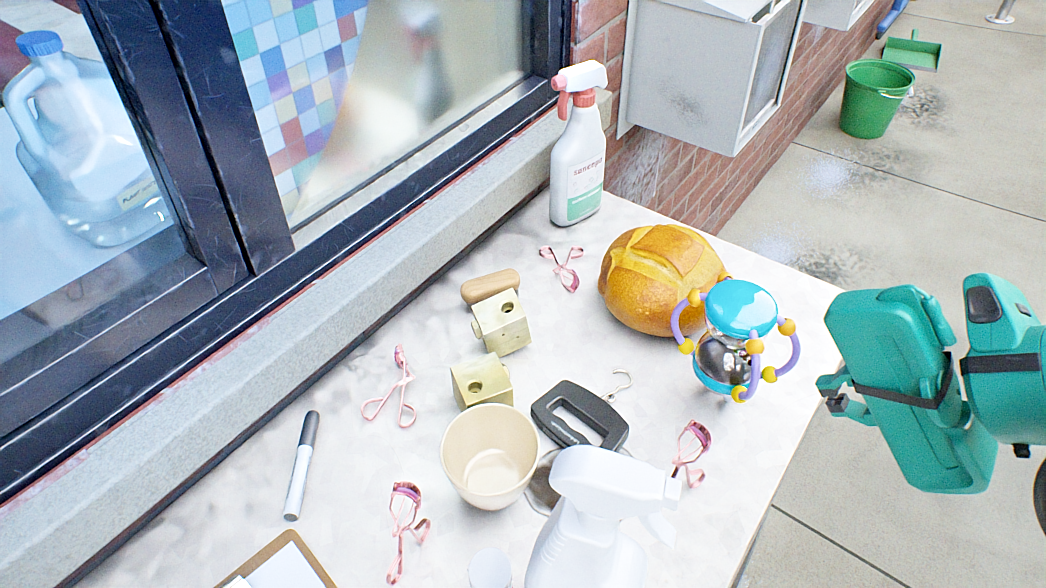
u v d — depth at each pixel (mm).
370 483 797
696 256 922
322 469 812
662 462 810
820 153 2855
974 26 3712
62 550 667
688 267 909
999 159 2791
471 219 1026
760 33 1177
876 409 636
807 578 1570
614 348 942
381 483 797
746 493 780
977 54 3472
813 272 2321
